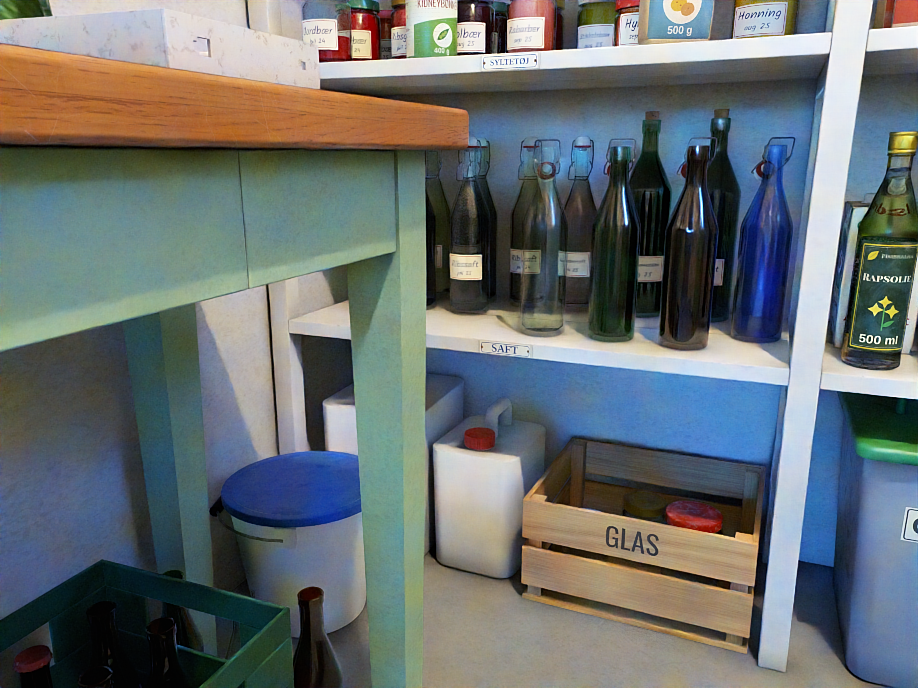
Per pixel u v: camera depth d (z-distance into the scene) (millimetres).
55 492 880
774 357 971
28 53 319
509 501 1190
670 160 1217
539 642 1073
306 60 530
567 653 1050
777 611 997
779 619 999
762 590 1202
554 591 1181
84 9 856
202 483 964
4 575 832
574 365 1363
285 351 1210
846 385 899
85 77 344
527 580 1162
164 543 957
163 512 943
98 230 403
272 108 468
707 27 918
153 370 889
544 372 1389
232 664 648
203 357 1086
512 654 1047
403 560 816
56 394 868
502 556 1214
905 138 858
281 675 720
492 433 1218
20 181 360
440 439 1257
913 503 912
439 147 705
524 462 1211
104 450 939
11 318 363
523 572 1161
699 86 1176
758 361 952
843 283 994
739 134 1170
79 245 393
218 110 424
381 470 797
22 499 842
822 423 1223
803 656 1048
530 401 1413
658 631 1097
